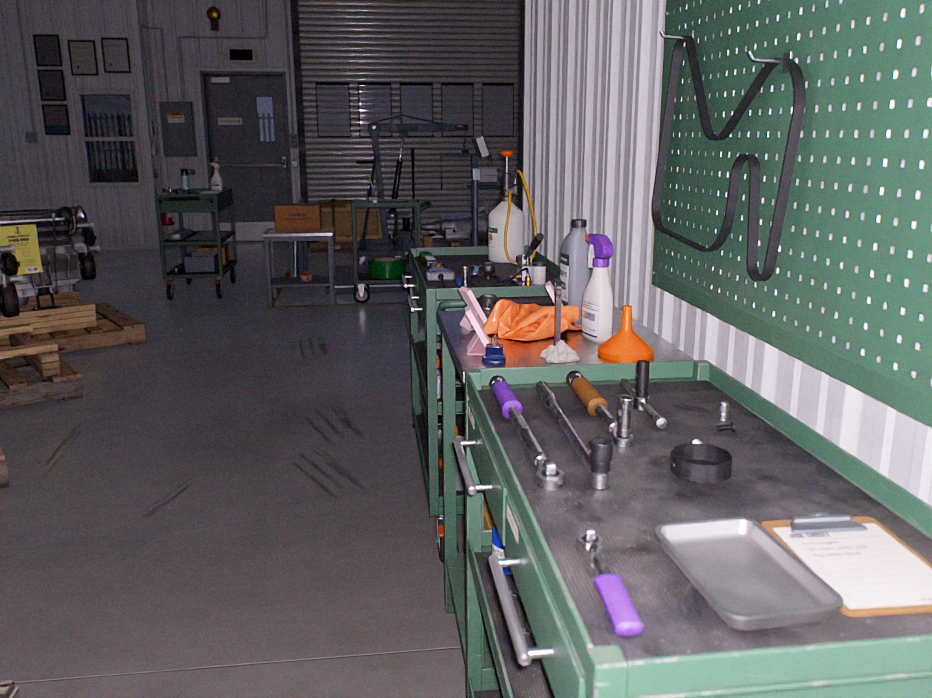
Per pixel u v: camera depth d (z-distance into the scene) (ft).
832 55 4.042
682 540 3.219
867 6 3.750
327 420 13.347
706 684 2.406
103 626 7.753
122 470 11.377
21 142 32.002
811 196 4.276
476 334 5.976
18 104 31.694
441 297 8.164
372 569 8.754
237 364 16.645
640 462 4.092
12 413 13.743
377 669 7.113
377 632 7.643
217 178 24.780
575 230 6.920
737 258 5.166
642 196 7.277
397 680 6.968
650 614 2.795
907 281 3.734
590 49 8.615
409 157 35.268
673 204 6.191
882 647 2.453
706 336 5.856
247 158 35.090
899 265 3.590
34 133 31.847
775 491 3.754
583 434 4.478
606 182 8.127
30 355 14.798
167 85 33.435
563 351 5.692
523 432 4.310
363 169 35.149
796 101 4.251
